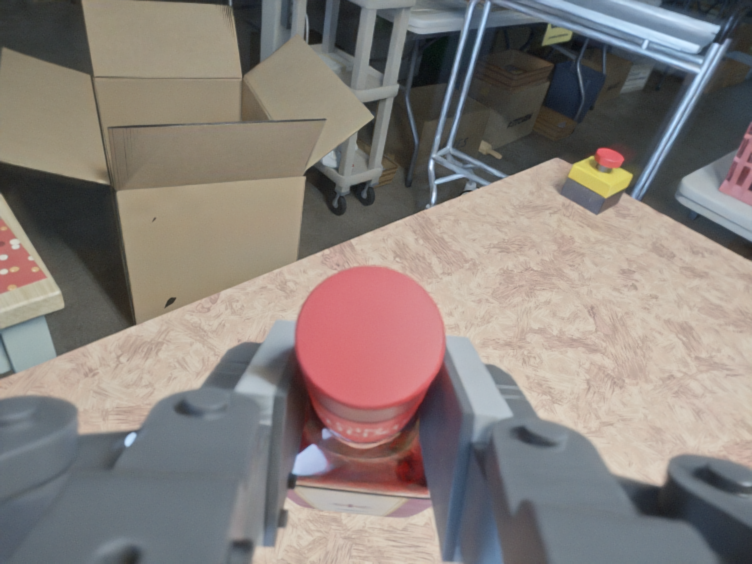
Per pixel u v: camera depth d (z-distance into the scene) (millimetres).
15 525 53
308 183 2346
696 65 1466
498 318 620
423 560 402
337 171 2122
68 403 61
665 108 3875
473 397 76
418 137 2334
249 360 92
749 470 58
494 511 56
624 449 508
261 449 65
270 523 74
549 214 816
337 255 659
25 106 1349
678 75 4583
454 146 2618
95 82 1699
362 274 76
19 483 52
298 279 615
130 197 1297
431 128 2439
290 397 77
